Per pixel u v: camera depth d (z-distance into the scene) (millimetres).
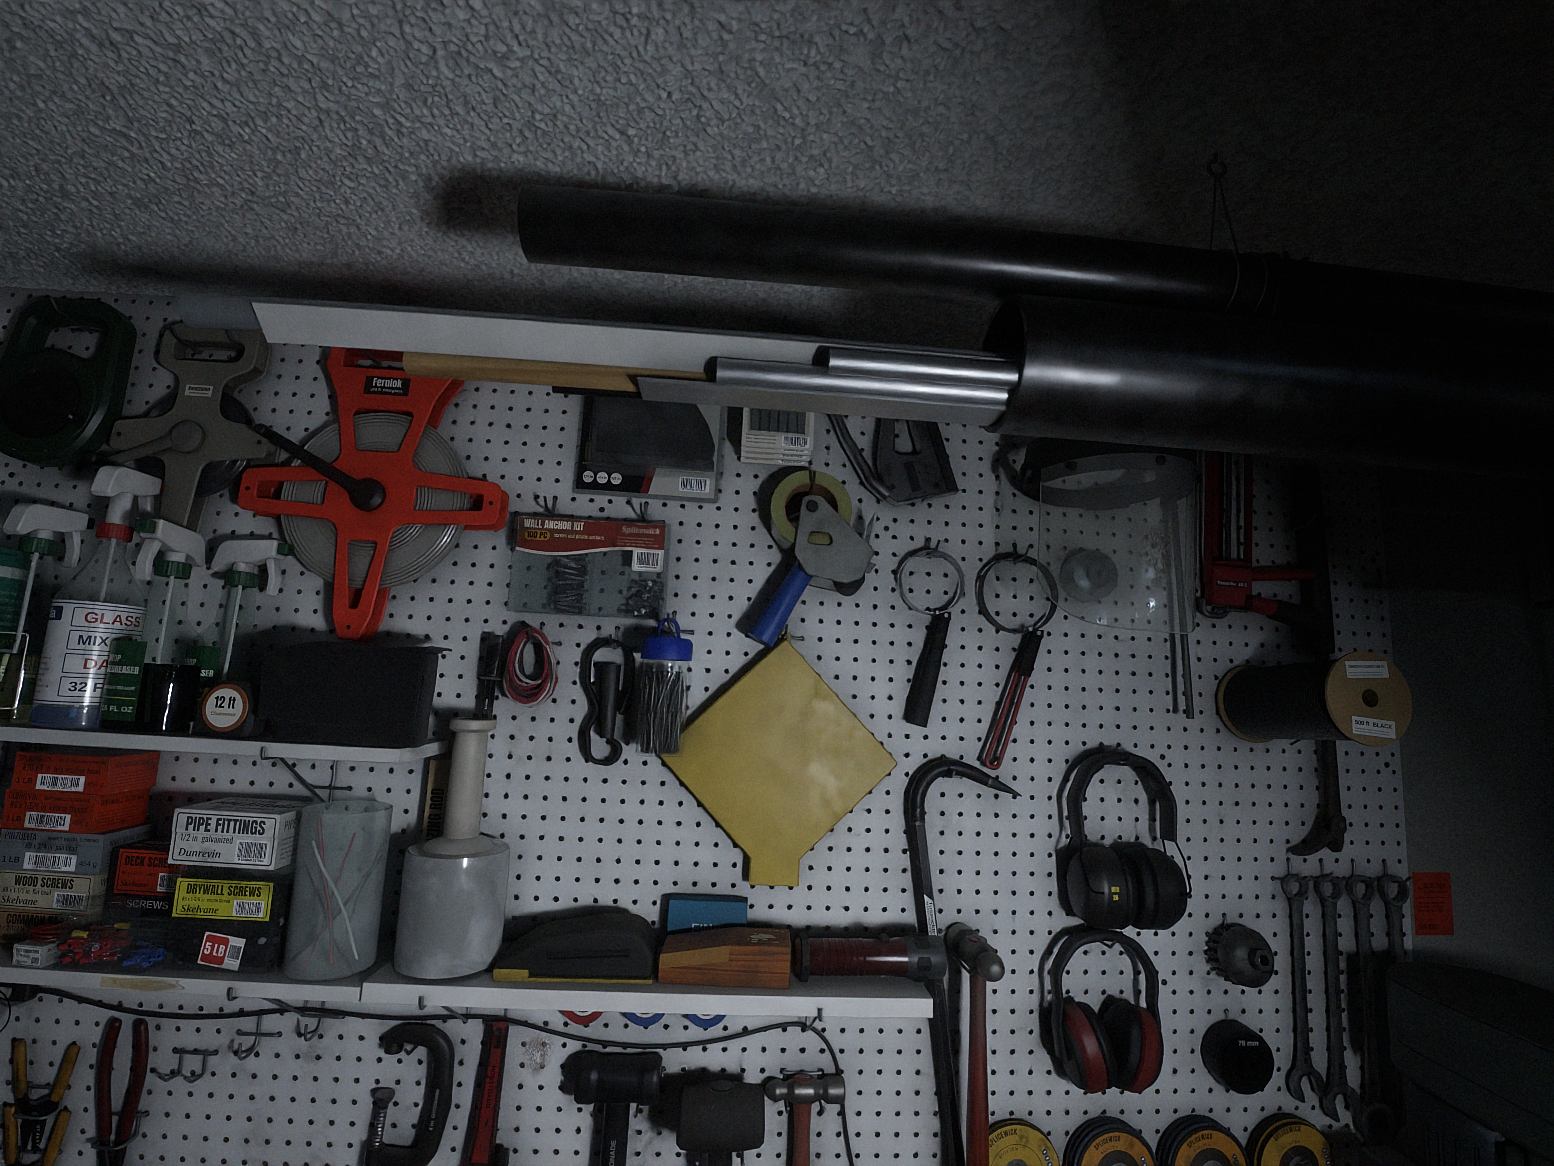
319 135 659
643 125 634
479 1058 848
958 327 965
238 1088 822
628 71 576
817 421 1004
